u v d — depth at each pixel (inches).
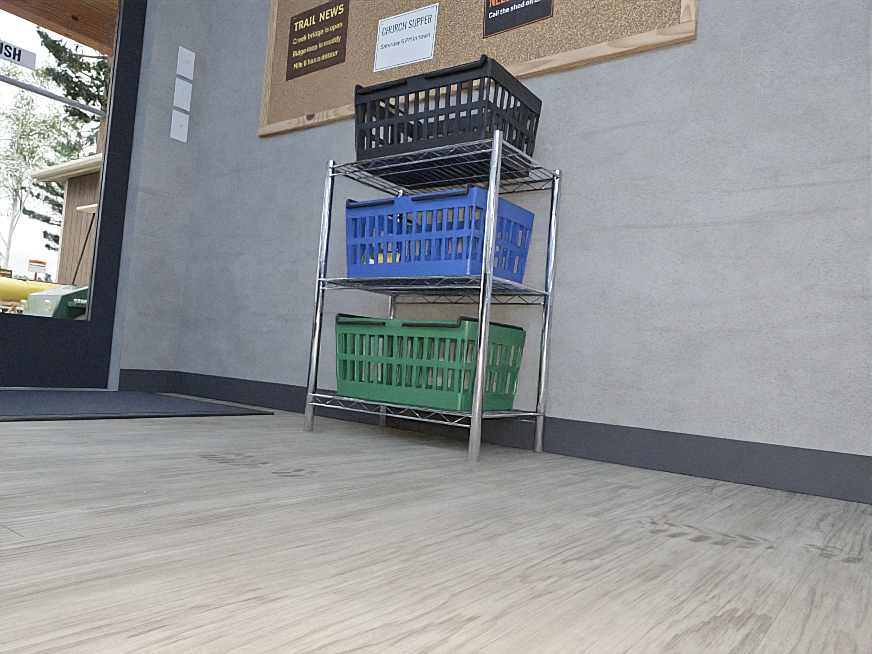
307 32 90.03
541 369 63.28
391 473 45.16
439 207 59.00
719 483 52.18
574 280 63.35
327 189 66.84
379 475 44.03
